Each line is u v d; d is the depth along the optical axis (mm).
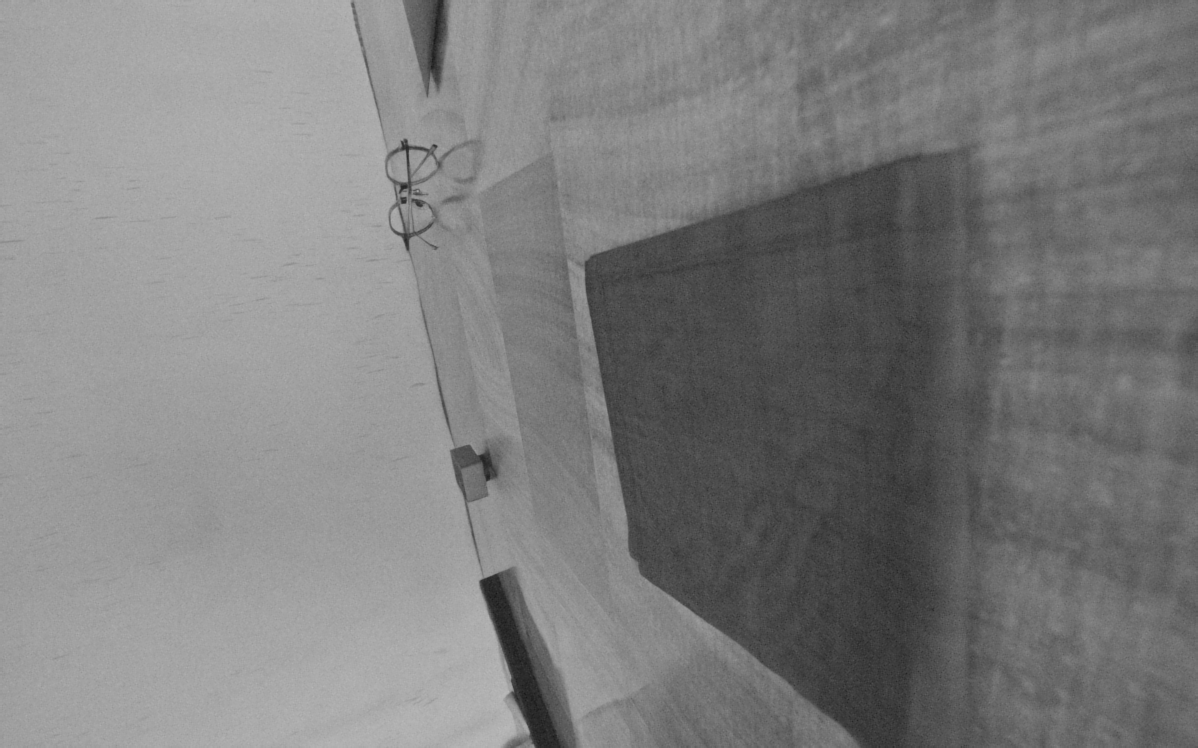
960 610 91
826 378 109
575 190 202
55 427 547
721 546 162
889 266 90
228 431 635
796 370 116
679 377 160
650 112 148
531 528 422
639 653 265
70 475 572
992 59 74
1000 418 85
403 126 493
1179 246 62
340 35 605
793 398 119
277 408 650
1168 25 59
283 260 612
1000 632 93
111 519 585
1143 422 69
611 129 168
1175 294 63
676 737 248
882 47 87
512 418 387
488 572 752
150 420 586
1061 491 79
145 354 576
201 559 649
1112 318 69
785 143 109
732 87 118
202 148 549
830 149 100
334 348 660
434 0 290
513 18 214
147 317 557
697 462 163
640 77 148
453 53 298
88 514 577
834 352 106
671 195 148
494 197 296
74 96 497
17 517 552
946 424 87
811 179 105
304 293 619
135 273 550
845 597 119
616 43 154
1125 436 71
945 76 80
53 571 571
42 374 540
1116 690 79
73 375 551
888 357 94
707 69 124
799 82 102
